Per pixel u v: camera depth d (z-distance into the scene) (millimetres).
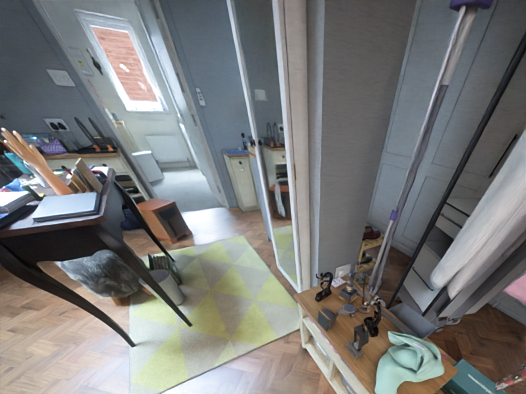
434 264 1232
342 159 823
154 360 1269
